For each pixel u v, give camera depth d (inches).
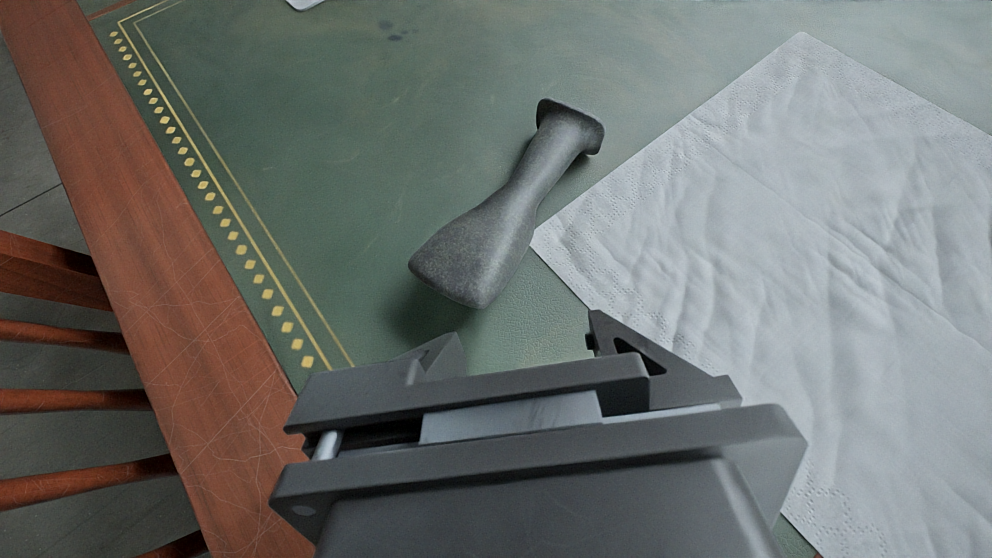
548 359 8.74
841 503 7.40
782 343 8.62
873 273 9.17
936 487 7.43
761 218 9.87
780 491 3.12
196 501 7.90
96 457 36.77
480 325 9.12
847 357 8.44
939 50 11.97
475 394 3.54
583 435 3.01
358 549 2.82
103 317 42.43
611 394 3.46
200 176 11.23
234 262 10.06
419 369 4.09
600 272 9.48
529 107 11.75
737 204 10.06
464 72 12.45
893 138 10.69
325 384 4.04
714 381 4.23
